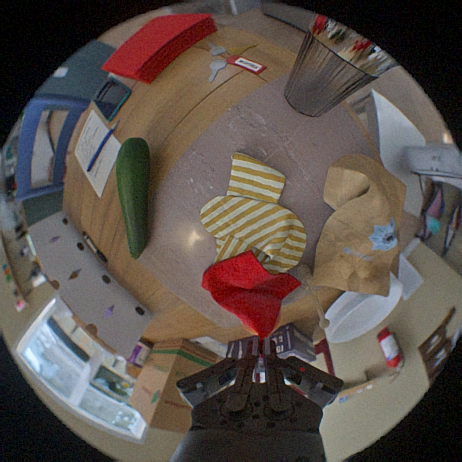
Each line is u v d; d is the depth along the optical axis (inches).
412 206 7.08
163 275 10.19
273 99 4.07
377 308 7.13
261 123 4.85
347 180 4.11
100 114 4.38
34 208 18.65
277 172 5.55
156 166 6.48
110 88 3.01
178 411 7.01
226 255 8.14
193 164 6.23
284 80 3.30
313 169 5.45
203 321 12.62
